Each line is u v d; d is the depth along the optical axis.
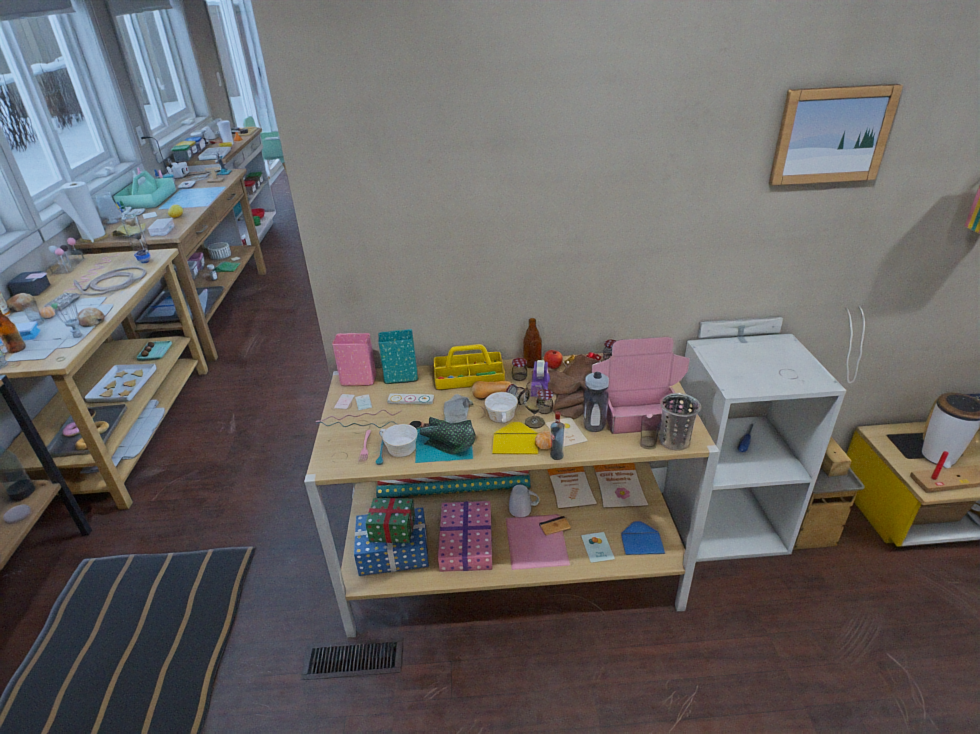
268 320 4.229
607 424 1.933
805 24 1.748
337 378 2.219
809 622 2.150
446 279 2.109
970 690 1.926
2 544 2.210
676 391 2.064
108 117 3.962
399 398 2.076
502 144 1.879
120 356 3.387
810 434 2.172
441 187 1.939
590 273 2.129
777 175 1.955
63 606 2.327
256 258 4.809
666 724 1.884
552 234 2.044
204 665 2.103
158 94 4.733
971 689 1.928
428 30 1.702
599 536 2.230
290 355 3.825
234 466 2.974
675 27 1.734
